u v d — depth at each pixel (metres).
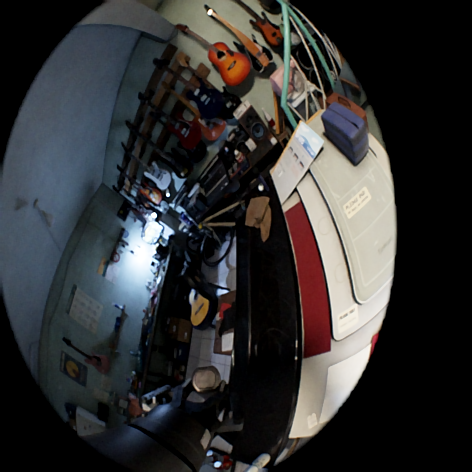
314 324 0.297
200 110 1.307
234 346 0.716
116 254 2.444
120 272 2.377
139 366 1.564
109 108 1.418
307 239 0.461
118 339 1.853
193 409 0.089
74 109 0.727
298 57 0.507
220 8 0.495
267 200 0.758
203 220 1.776
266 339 0.459
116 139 1.940
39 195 0.677
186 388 0.151
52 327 1.018
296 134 0.569
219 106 1.235
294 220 0.558
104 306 1.929
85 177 1.748
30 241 0.625
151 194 2.288
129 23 0.313
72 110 0.704
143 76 1.239
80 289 1.715
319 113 0.424
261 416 0.252
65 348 1.060
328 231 0.345
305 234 0.478
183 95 1.416
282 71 0.646
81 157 1.360
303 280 0.416
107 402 1.086
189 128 1.467
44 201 0.804
